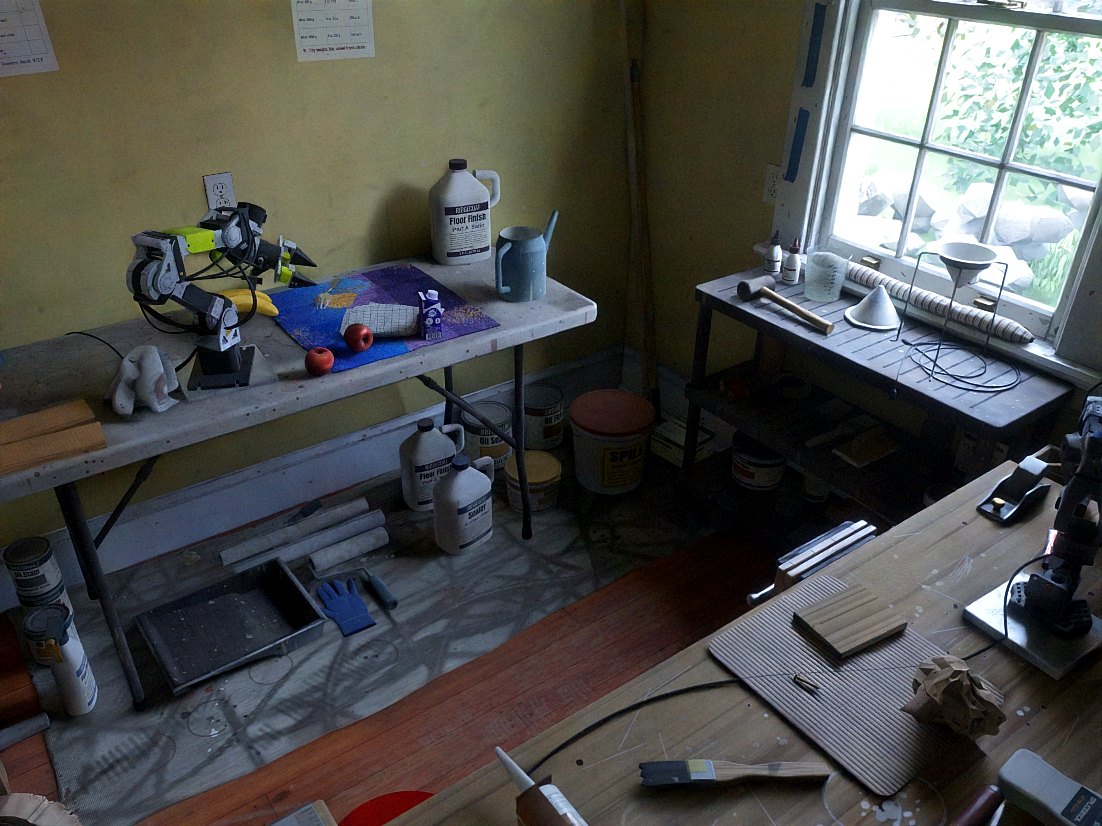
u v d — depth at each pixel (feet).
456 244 8.390
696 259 9.733
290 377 6.588
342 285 8.038
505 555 8.611
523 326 7.389
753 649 4.029
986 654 4.044
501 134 8.875
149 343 7.031
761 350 8.697
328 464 9.267
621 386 11.410
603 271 10.508
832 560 4.611
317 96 7.630
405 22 7.807
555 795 3.201
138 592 8.099
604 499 9.409
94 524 8.039
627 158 9.979
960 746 3.611
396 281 8.126
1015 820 3.329
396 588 8.193
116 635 6.632
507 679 7.290
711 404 8.452
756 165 8.659
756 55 8.269
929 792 3.426
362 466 9.541
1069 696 3.841
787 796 3.403
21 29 6.203
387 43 7.793
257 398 6.318
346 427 9.288
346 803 6.297
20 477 5.466
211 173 7.384
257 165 7.580
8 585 7.795
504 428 9.567
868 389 8.369
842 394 8.640
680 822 3.303
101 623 7.759
